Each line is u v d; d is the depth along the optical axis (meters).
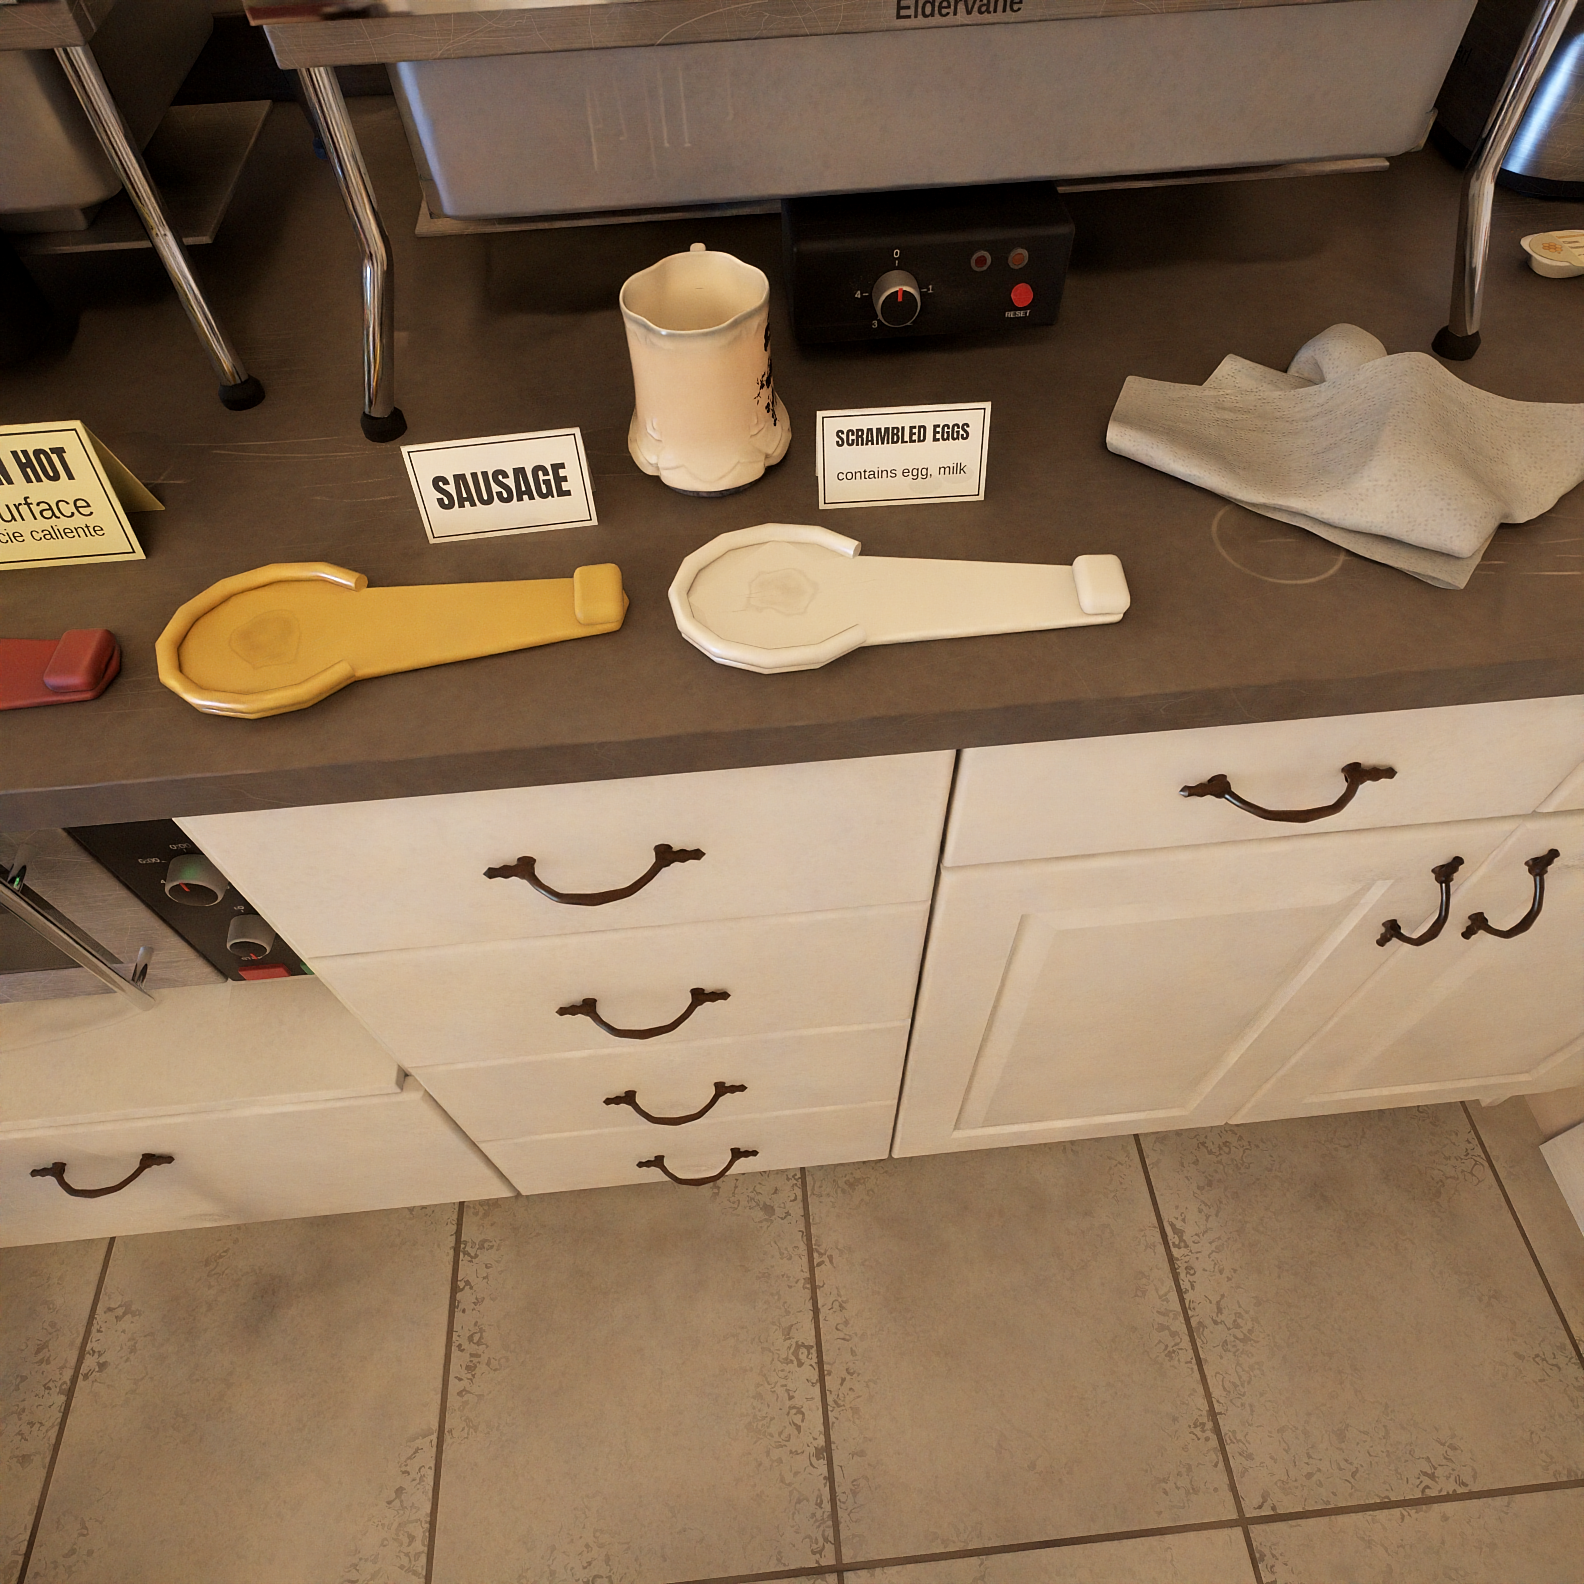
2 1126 0.837
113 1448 1.088
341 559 0.526
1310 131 0.529
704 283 0.516
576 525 0.535
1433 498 0.491
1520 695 0.491
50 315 0.613
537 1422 1.093
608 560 0.521
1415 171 0.730
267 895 0.587
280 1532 1.043
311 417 0.595
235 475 0.566
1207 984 0.819
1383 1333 1.123
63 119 0.515
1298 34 0.493
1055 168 0.532
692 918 0.654
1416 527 0.494
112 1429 1.098
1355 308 0.634
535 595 0.499
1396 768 0.588
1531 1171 1.215
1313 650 0.476
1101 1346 1.121
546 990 0.718
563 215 0.599
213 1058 0.858
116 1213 1.036
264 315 0.657
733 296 0.516
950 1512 1.040
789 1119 0.991
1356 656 0.473
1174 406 0.578
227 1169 0.959
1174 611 0.492
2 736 0.464
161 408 0.603
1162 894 0.686
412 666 0.478
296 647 0.483
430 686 0.476
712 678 0.475
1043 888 0.665
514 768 0.465
